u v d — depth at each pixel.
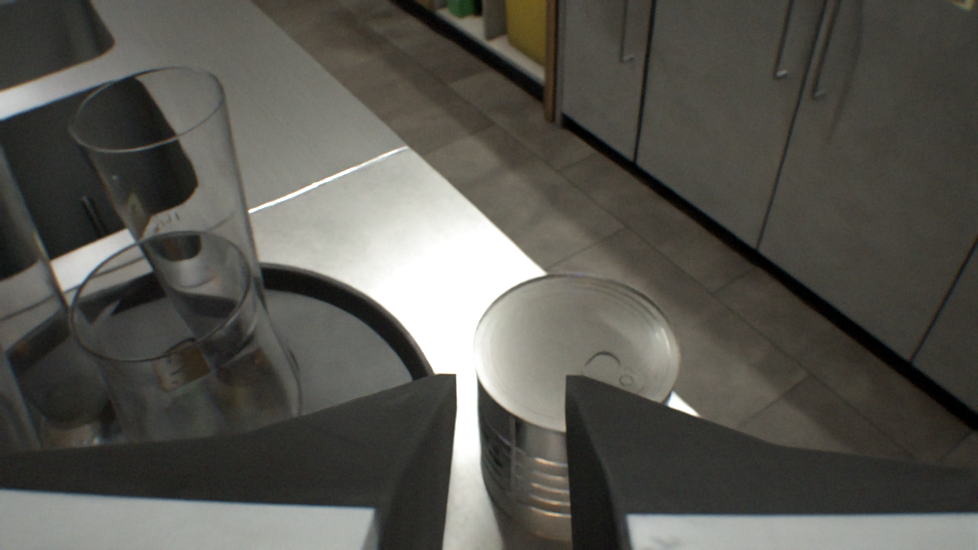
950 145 1.262
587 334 0.384
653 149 1.958
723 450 0.066
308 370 0.505
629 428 0.075
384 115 2.381
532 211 2.022
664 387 0.358
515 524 0.424
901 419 1.517
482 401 0.375
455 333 0.528
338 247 0.595
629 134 2.016
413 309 0.546
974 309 1.354
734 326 1.713
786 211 1.658
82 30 1.055
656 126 1.909
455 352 0.516
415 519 0.067
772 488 0.055
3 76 1.031
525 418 0.348
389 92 2.479
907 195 1.378
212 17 0.903
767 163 1.646
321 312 0.542
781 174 1.625
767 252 1.764
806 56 1.438
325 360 0.510
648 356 0.372
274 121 0.729
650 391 0.357
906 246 1.427
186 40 0.862
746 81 1.595
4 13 0.987
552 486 0.378
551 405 0.353
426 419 0.078
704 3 1.598
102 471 0.057
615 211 2.012
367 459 0.062
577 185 2.096
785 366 1.626
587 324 0.389
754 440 0.070
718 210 1.847
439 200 0.633
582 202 2.043
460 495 0.439
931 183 1.325
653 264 1.864
